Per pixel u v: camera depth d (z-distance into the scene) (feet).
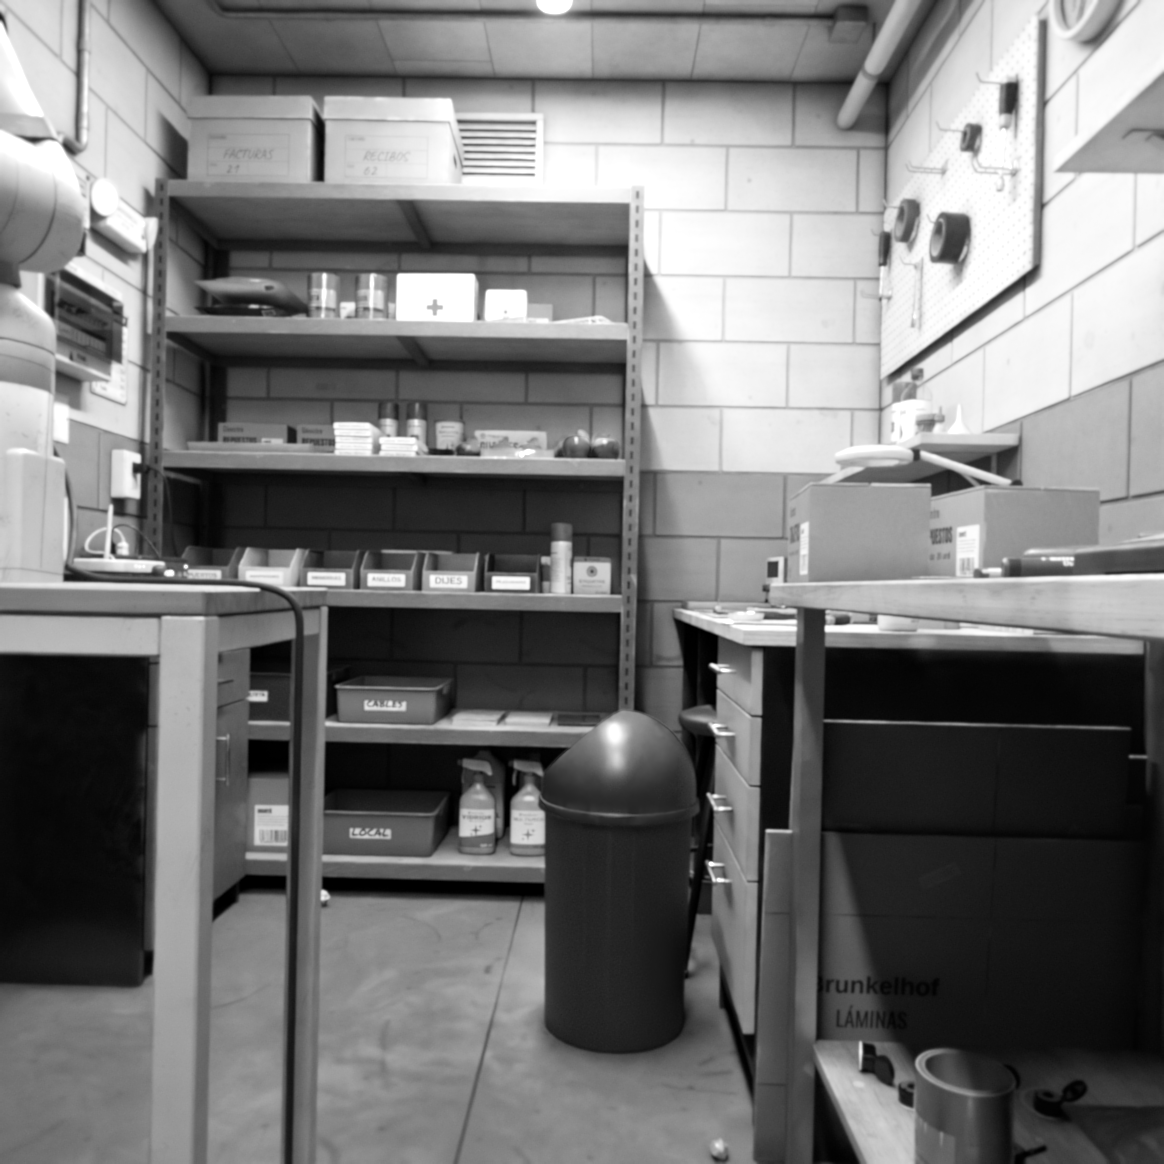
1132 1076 4.079
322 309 8.579
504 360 9.601
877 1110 3.765
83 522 7.524
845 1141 4.610
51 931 6.437
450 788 9.681
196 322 8.331
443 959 7.027
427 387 9.674
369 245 9.647
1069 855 4.450
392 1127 4.842
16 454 2.212
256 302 8.739
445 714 9.110
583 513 9.648
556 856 5.825
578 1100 5.137
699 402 9.624
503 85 9.648
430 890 8.605
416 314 8.607
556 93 9.640
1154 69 3.616
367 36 8.982
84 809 6.431
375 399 9.688
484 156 9.583
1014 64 6.423
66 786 6.433
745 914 4.931
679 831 5.793
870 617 6.583
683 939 5.907
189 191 8.328
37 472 2.279
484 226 9.173
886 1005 4.539
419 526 9.680
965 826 4.497
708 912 8.127
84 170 7.451
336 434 8.458
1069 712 4.857
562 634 9.657
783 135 9.601
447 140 8.468
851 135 9.588
